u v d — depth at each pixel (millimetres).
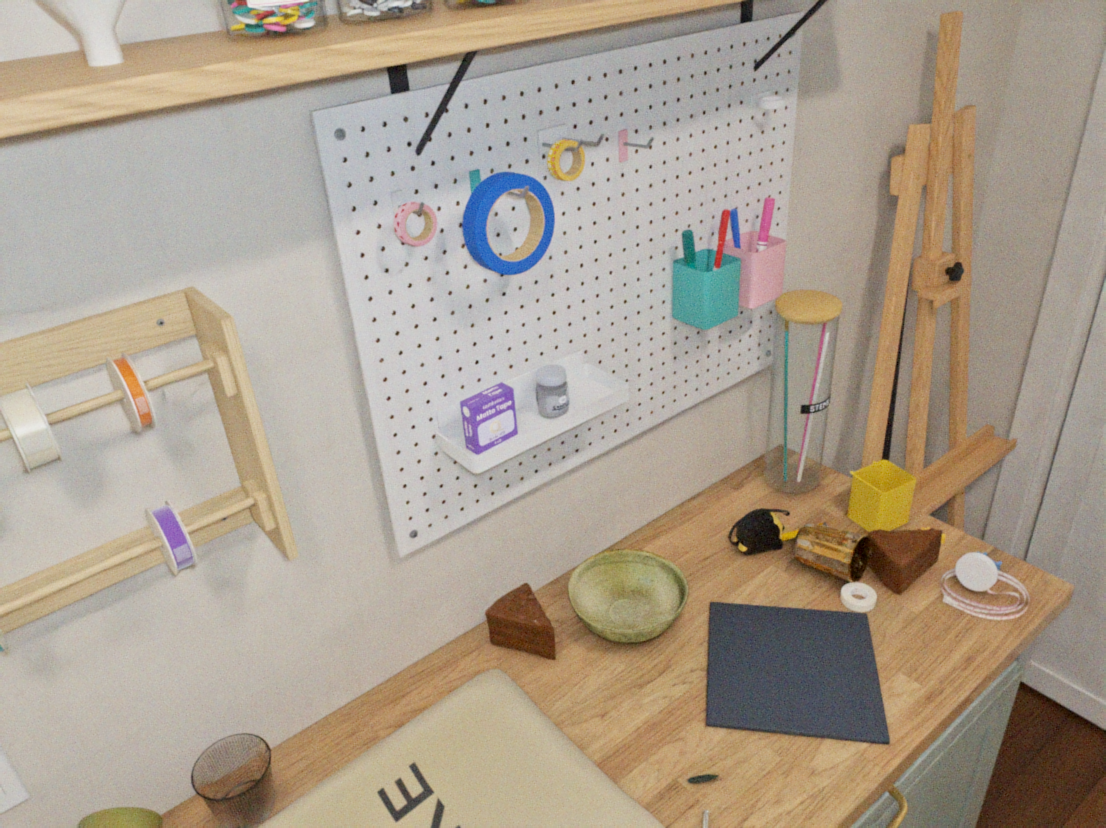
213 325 801
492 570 1285
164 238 819
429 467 1104
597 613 1285
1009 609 1252
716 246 1301
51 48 709
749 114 1239
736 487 1557
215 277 863
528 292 1100
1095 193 1649
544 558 1351
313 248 918
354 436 1040
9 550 835
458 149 959
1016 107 1718
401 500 1094
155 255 820
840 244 1550
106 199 776
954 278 1585
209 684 1040
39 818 962
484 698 1113
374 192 914
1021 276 1834
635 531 1469
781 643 1223
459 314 1044
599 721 1139
